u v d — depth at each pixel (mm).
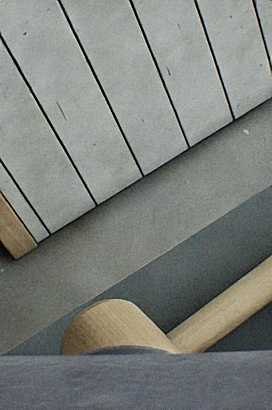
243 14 1652
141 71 1628
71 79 1559
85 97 1605
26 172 1660
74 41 1504
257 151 1785
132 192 1822
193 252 583
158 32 1582
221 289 558
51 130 1620
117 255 1734
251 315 515
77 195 1772
